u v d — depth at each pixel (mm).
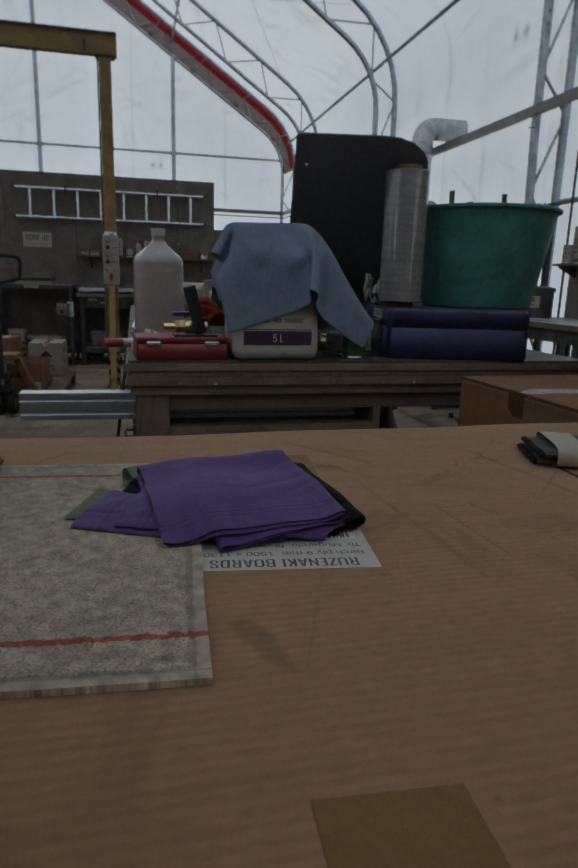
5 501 524
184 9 11607
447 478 636
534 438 738
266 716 282
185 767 251
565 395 1172
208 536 451
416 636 350
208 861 211
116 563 418
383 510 541
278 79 11820
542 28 4965
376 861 212
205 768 251
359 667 320
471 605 385
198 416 1475
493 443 782
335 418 1513
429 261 1574
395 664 323
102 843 217
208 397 1383
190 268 8585
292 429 1444
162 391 1342
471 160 6697
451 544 475
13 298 8181
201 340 1340
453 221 1487
